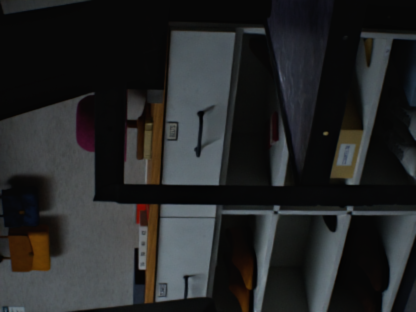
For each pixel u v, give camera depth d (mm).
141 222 2936
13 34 64
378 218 3368
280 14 2050
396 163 3081
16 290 3623
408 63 2678
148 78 1636
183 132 2619
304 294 3499
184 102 2550
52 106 3039
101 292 3654
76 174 3239
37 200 3229
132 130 3124
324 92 1612
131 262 3548
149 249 2906
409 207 2924
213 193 1756
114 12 76
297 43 1853
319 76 1648
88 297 3670
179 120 2590
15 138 3118
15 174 3224
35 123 3081
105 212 3367
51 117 3069
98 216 3379
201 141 2597
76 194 3302
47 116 3065
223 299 3455
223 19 2248
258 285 3142
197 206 2811
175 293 3068
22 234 3315
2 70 63
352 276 3390
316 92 1672
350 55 1561
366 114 2681
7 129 3091
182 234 2887
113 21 75
